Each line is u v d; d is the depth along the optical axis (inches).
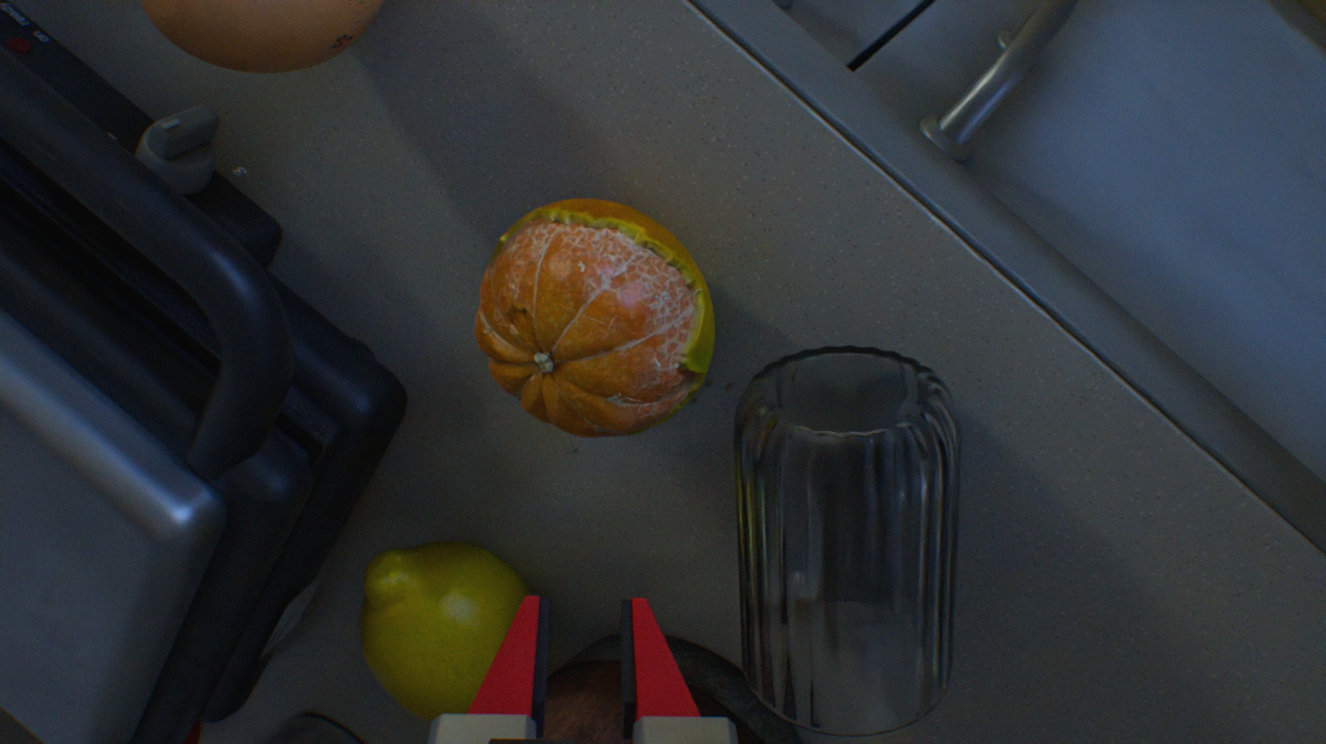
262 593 18.87
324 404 16.20
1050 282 13.31
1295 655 13.65
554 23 13.98
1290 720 14.07
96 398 14.87
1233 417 13.64
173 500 14.50
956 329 13.58
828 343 14.40
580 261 12.94
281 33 12.91
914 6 19.39
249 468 14.71
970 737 16.34
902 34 18.32
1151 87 23.57
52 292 14.95
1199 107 24.49
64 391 14.72
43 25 17.69
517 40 14.30
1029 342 13.27
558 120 14.58
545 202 15.24
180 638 17.02
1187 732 14.77
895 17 18.61
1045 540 14.37
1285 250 21.66
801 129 13.26
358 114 15.89
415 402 18.01
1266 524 13.06
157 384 14.83
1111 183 19.09
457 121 15.24
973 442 14.17
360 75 15.57
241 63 13.15
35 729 18.40
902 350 14.00
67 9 17.32
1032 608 14.91
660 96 13.82
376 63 15.37
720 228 14.30
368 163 16.21
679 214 14.46
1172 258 18.47
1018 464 14.04
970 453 14.26
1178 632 14.17
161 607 15.46
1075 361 13.14
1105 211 18.21
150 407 14.79
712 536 16.67
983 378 13.72
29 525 15.53
